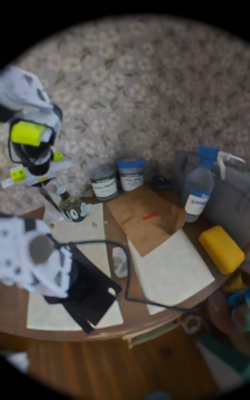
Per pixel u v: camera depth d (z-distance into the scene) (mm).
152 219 299
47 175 160
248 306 136
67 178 373
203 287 152
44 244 78
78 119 226
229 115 219
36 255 62
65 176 362
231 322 149
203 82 187
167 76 171
